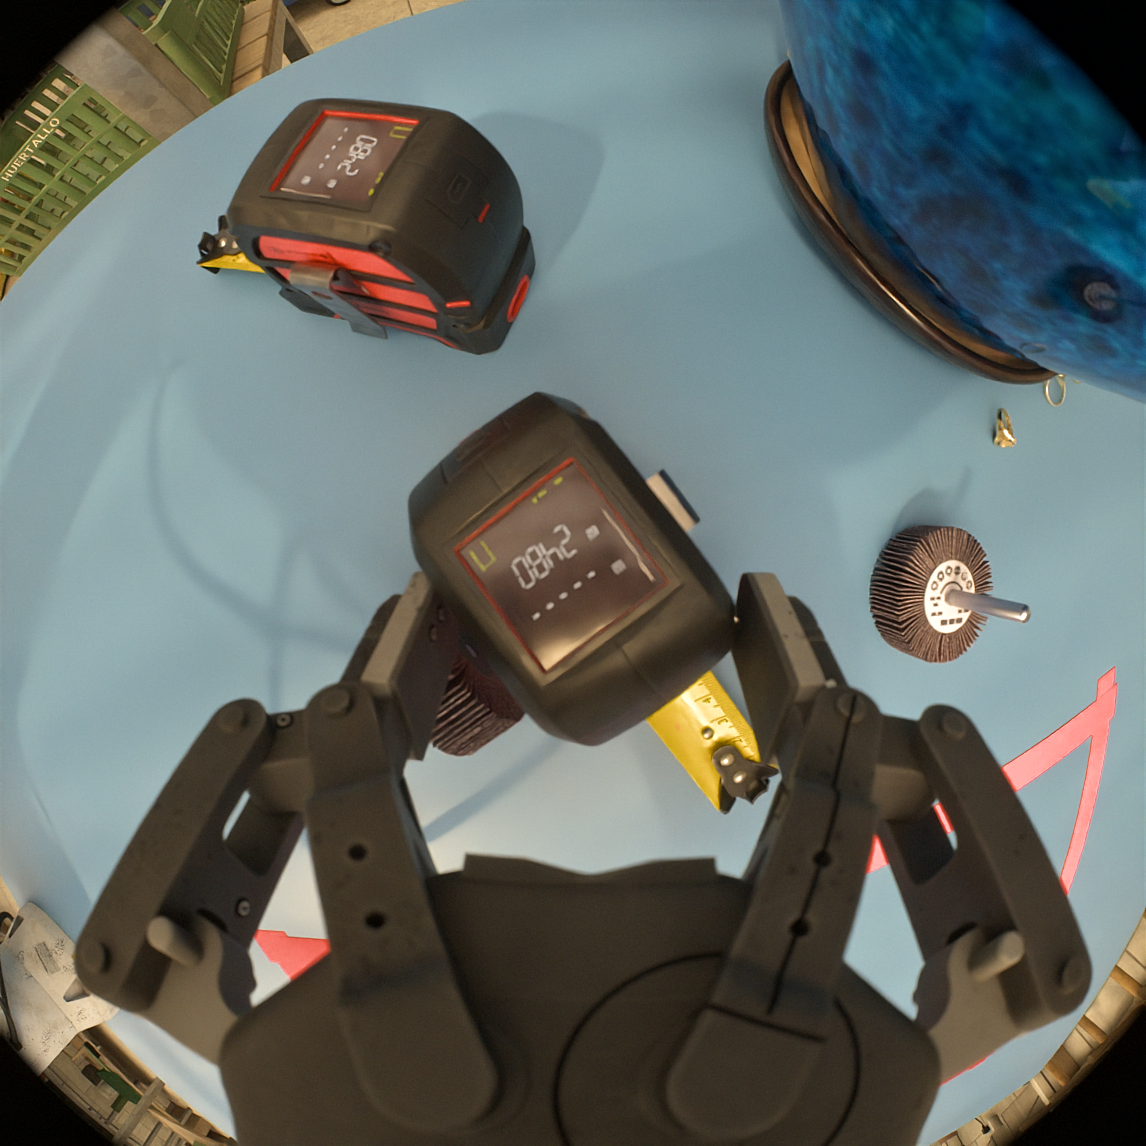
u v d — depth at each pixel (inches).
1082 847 7.17
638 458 6.72
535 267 6.49
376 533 6.92
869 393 6.50
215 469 6.90
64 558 7.18
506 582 3.76
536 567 3.73
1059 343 3.15
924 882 2.32
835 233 5.29
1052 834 7.13
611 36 5.88
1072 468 6.39
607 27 5.85
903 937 7.42
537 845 7.31
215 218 6.45
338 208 3.44
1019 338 3.88
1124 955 13.71
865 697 2.85
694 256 6.39
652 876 2.12
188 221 6.46
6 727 7.80
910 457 6.56
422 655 3.77
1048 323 3.01
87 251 6.50
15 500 7.12
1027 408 6.34
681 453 6.69
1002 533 6.60
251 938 2.32
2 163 6.89
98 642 7.31
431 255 3.97
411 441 6.78
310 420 6.79
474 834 7.32
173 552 7.06
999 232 2.55
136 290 6.61
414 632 3.65
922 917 2.16
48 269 6.54
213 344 6.70
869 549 6.72
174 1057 9.28
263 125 6.21
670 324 6.52
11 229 8.88
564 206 6.37
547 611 3.72
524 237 5.55
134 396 6.82
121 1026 9.43
